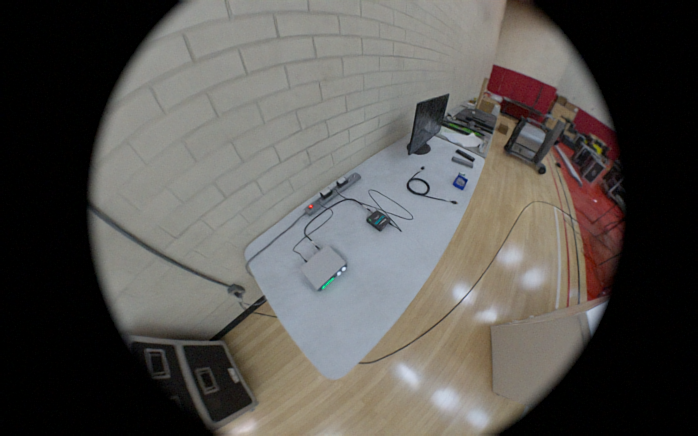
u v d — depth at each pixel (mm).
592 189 1712
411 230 741
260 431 416
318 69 549
